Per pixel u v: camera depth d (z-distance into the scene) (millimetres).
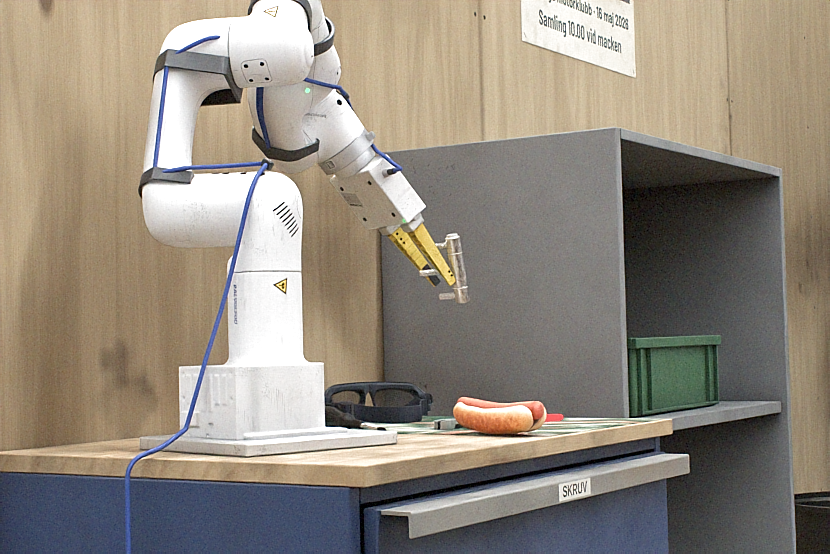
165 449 1530
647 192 2728
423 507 1338
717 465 2640
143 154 1808
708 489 2649
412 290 2197
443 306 2166
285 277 1538
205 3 1919
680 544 2676
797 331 3878
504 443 1528
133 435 1771
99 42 1752
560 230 2061
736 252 2629
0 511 1564
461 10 2475
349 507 1312
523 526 1546
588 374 2032
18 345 1626
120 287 1764
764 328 2598
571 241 2051
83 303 1711
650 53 3140
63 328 1683
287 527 1349
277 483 1358
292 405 1508
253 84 1646
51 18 1689
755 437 2602
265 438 1480
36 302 1651
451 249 1934
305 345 2068
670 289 2698
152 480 1444
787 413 2571
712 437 2647
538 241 2080
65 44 1706
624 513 1757
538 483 1529
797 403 3852
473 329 2137
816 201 4065
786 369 2574
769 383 2590
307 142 1838
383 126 2260
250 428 1484
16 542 1549
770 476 2585
